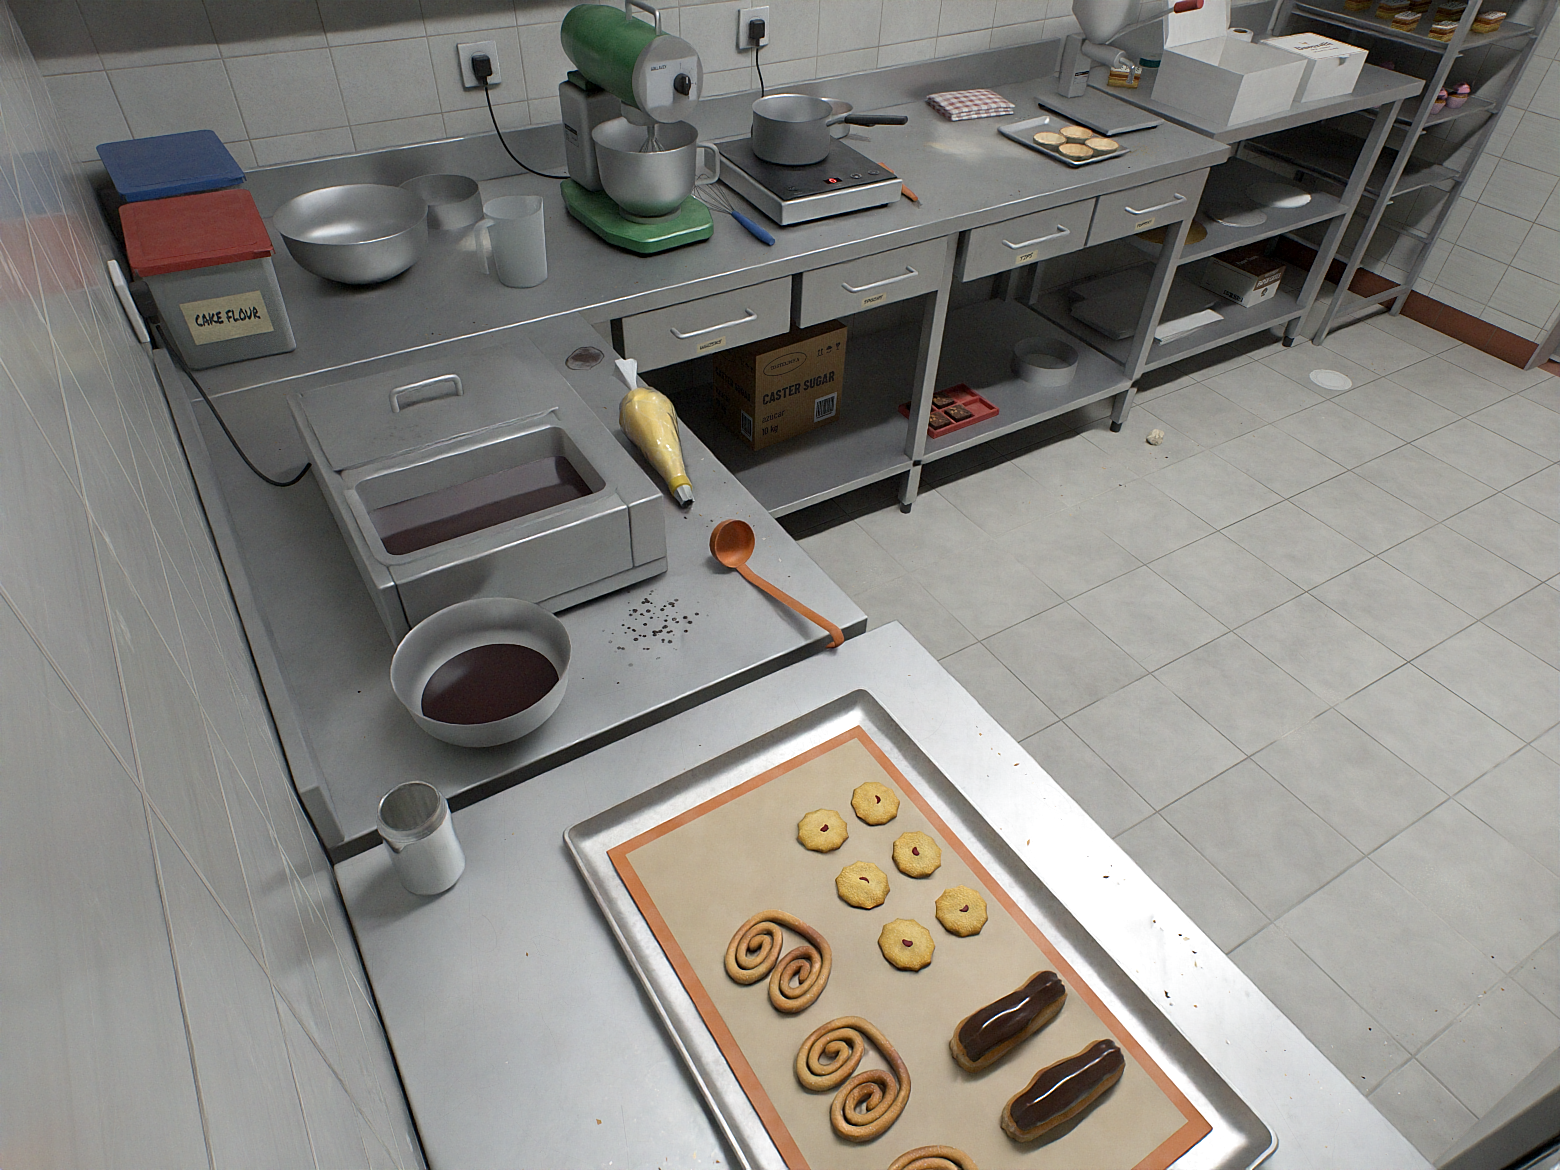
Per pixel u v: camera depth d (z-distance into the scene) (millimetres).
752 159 2319
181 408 1452
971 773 1141
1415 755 2330
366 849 1079
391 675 1112
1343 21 3328
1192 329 3419
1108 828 2157
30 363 518
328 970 710
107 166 1838
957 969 965
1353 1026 1863
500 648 1228
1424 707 2439
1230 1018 945
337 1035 632
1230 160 3634
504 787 1138
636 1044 910
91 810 310
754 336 2190
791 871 1037
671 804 1097
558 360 1775
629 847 1052
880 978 956
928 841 1056
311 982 610
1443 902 2056
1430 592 2743
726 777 1125
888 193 2275
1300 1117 884
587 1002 937
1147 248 3079
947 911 999
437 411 1375
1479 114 3480
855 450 2812
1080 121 2724
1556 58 3256
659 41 1836
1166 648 2558
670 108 1920
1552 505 3044
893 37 2718
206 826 478
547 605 1278
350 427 1341
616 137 2119
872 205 2274
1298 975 1931
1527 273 3517
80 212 1340
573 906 1007
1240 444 3241
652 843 1056
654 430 1511
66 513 452
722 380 2794
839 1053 893
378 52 2104
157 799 402
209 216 1700
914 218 2267
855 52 2684
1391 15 3349
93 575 454
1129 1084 893
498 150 2324
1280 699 2443
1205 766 2287
